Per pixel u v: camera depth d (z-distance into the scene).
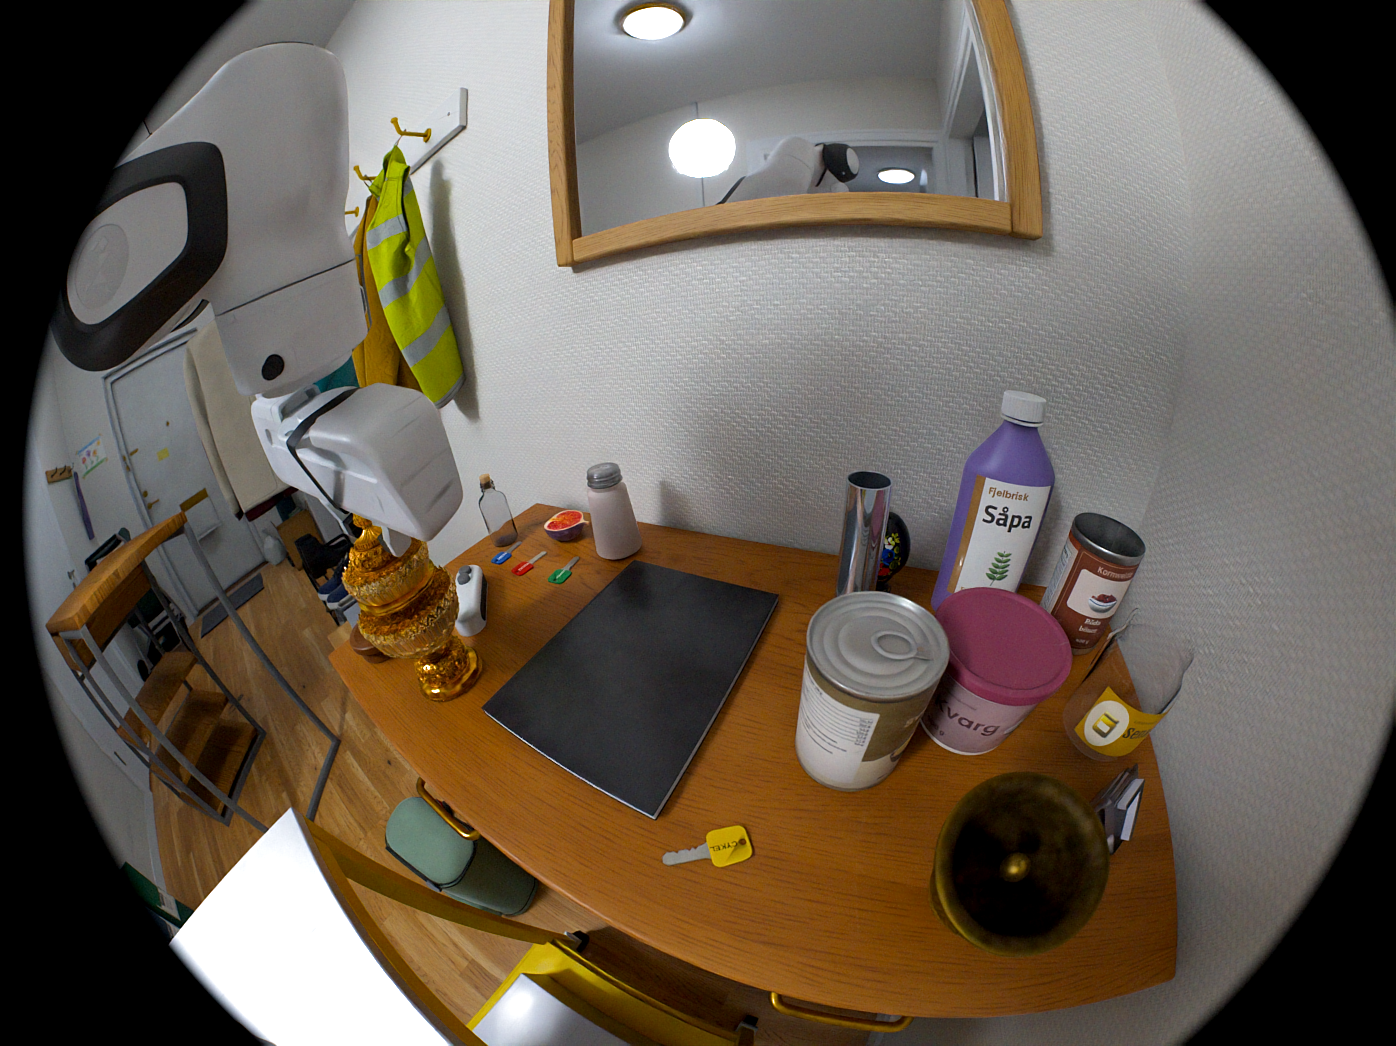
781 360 0.378
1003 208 0.212
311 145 0.059
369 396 0.157
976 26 0.124
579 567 0.449
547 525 0.488
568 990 0.328
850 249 0.301
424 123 0.335
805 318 0.349
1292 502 0.079
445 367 0.514
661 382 0.442
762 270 0.340
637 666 0.305
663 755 0.234
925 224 0.251
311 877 0.106
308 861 0.116
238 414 0.642
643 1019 0.297
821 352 0.359
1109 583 0.226
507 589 0.416
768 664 0.312
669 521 0.539
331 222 0.097
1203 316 0.155
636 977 0.466
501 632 0.354
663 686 0.286
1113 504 0.293
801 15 0.174
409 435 0.156
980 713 0.188
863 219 0.266
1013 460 0.246
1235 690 0.107
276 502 0.866
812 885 0.159
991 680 0.180
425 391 0.507
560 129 0.298
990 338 0.288
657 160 0.303
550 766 0.232
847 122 0.230
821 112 0.232
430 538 0.184
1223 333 0.134
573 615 0.376
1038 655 0.187
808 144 0.253
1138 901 0.075
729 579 0.416
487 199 0.396
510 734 0.253
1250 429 0.120
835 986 0.103
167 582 0.996
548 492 0.616
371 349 0.498
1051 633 0.199
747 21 0.191
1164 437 0.238
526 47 0.253
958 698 0.198
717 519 0.505
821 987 0.104
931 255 0.275
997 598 0.236
